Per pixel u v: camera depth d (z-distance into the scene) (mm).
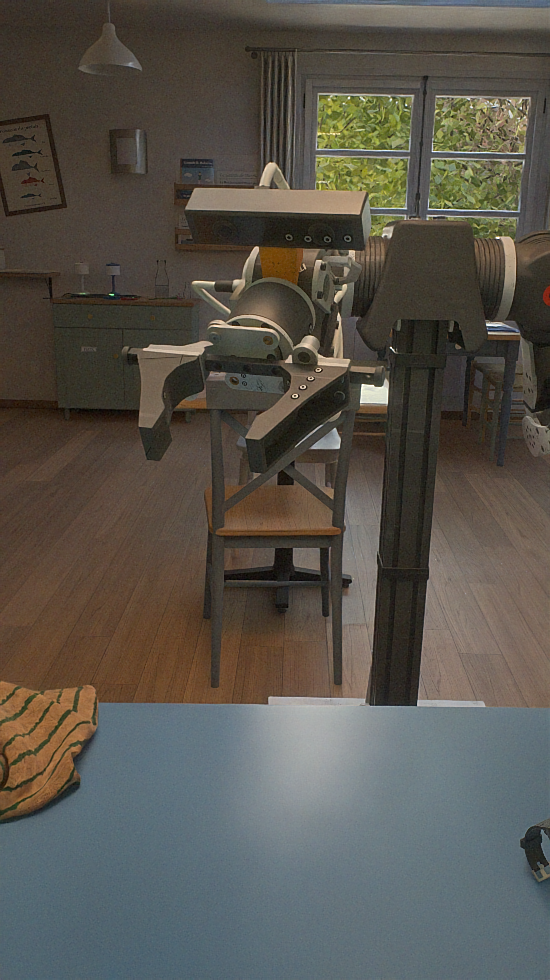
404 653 1145
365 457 4799
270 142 5335
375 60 5217
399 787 766
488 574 3154
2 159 5426
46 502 3872
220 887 644
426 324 1014
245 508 2411
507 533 3602
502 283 981
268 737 838
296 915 619
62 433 5202
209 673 2395
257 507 2423
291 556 2971
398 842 696
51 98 5322
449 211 5474
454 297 980
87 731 796
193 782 766
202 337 5746
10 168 5441
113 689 2300
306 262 589
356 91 5275
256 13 4784
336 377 500
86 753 805
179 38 5205
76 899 629
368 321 991
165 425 497
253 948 589
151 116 5341
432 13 4698
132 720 862
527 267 977
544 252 970
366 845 692
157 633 2628
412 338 1028
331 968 575
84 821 712
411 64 5219
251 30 5182
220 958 580
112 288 5532
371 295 990
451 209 5487
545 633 2688
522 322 1017
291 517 2343
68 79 5288
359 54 5209
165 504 3883
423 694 2311
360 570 3164
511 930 610
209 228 570
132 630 2644
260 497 2516
